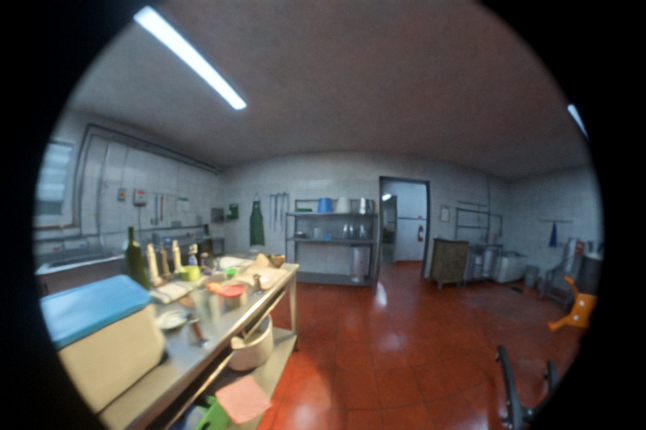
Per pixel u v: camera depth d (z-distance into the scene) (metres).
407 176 2.241
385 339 1.117
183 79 0.512
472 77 0.371
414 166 2.191
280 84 0.907
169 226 1.619
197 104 0.878
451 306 1.403
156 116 0.742
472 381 0.385
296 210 2.220
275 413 0.456
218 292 0.467
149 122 0.758
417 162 2.169
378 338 1.146
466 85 0.478
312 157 2.497
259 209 2.729
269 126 1.602
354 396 0.588
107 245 0.634
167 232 1.585
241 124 1.453
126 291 0.136
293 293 0.959
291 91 1.015
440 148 1.672
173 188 1.616
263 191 2.723
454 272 1.831
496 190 1.799
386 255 4.849
